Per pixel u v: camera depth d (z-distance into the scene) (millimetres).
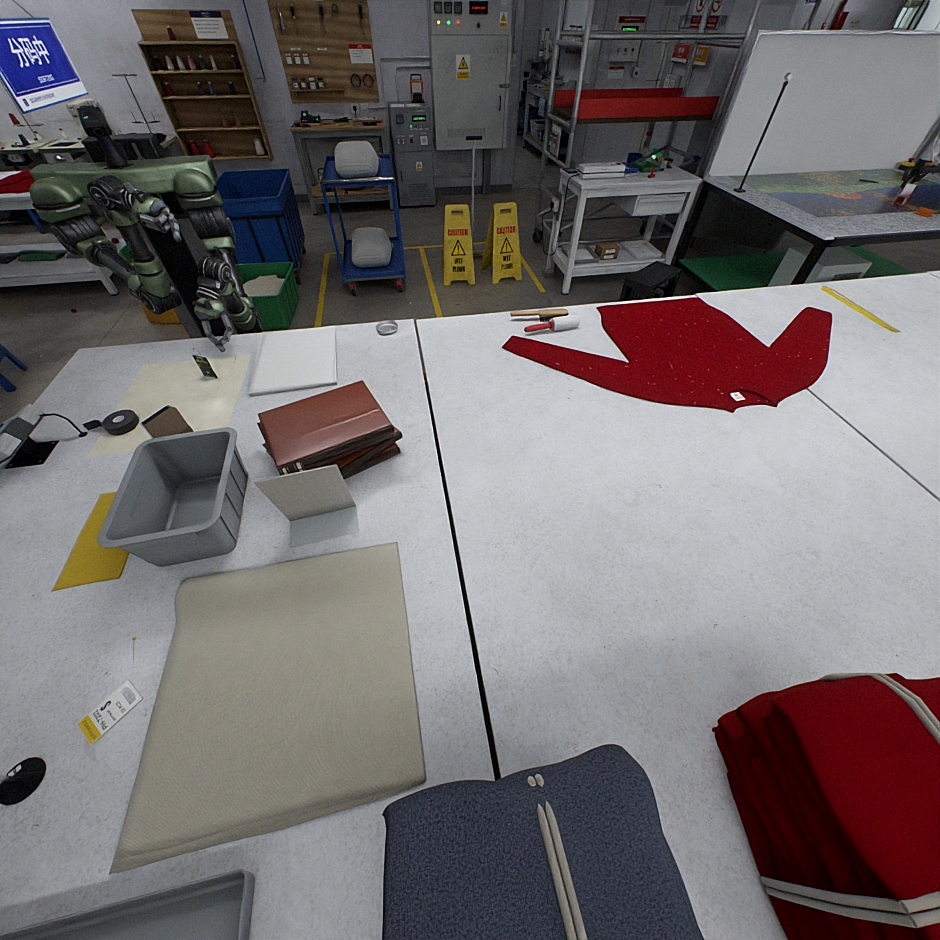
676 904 385
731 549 913
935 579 867
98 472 1058
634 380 1317
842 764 454
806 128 3072
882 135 3204
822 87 2896
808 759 462
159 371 1353
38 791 626
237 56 4307
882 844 411
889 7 11494
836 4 11145
